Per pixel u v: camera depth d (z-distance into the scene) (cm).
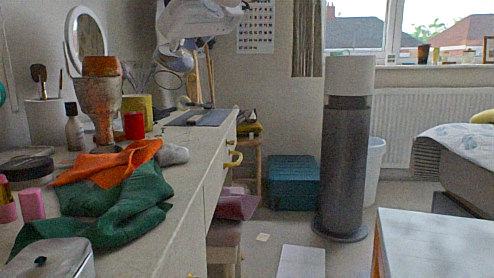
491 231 34.7
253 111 204.5
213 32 68.3
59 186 45.1
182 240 40.3
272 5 226.5
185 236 41.8
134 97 76.7
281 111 244.7
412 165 155.2
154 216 33.4
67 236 31.6
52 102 66.1
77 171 48.9
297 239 169.0
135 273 26.5
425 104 227.1
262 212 200.1
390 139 234.6
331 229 172.5
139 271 26.7
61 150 65.2
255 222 187.7
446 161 137.7
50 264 21.9
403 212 39.3
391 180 250.3
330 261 150.0
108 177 46.9
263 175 256.8
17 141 70.4
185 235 41.8
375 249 39.4
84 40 78.4
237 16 68.4
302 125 246.2
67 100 88.4
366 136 158.2
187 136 76.1
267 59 235.9
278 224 185.0
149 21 152.3
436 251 31.2
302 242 166.1
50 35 81.3
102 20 107.6
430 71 230.3
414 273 28.0
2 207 34.7
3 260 28.6
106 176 47.2
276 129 248.4
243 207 104.0
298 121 245.7
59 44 84.9
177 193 42.7
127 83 127.5
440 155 144.7
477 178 119.0
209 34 67.9
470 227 35.6
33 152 61.4
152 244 30.7
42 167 45.1
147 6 149.6
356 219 167.6
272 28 230.2
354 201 163.9
